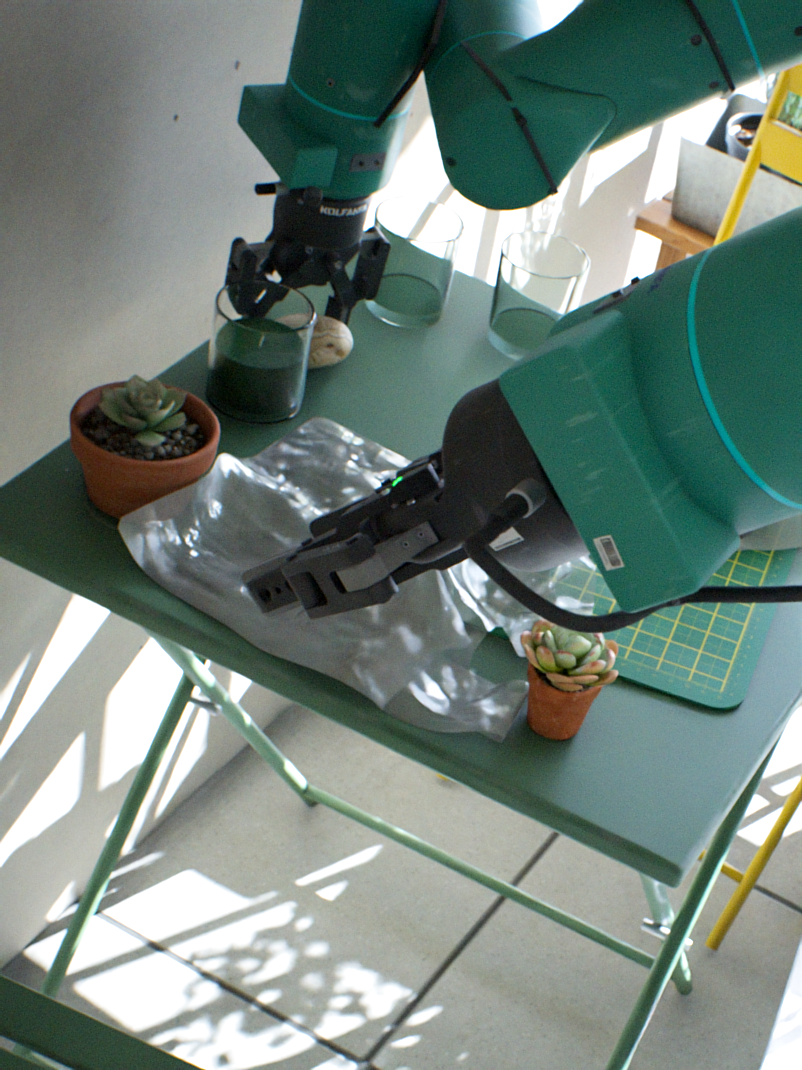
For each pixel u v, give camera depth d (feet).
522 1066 7.233
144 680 7.043
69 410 5.831
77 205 5.410
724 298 2.291
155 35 5.377
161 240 5.859
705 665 5.289
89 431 5.159
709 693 5.210
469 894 7.784
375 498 2.716
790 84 7.538
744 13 4.917
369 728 4.905
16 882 6.869
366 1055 7.123
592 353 2.309
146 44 5.359
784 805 7.758
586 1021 7.447
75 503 5.245
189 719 7.522
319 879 7.678
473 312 6.337
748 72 5.026
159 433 5.217
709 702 5.184
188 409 5.316
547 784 4.852
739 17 4.920
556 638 4.833
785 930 8.000
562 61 4.969
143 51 5.361
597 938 7.505
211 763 7.888
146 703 7.139
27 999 5.126
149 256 5.841
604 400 2.307
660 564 2.375
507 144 5.001
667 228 9.060
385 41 5.181
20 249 5.271
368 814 7.706
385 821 7.973
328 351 5.841
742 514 2.413
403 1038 7.212
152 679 7.096
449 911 7.699
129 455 5.125
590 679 4.794
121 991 7.100
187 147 5.760
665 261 9.163
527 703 5.049
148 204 5.714
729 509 2.402
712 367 2.293
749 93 10.101
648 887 5.733
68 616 6.365
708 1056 7.448
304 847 7.781
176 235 5.920
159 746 6.524
